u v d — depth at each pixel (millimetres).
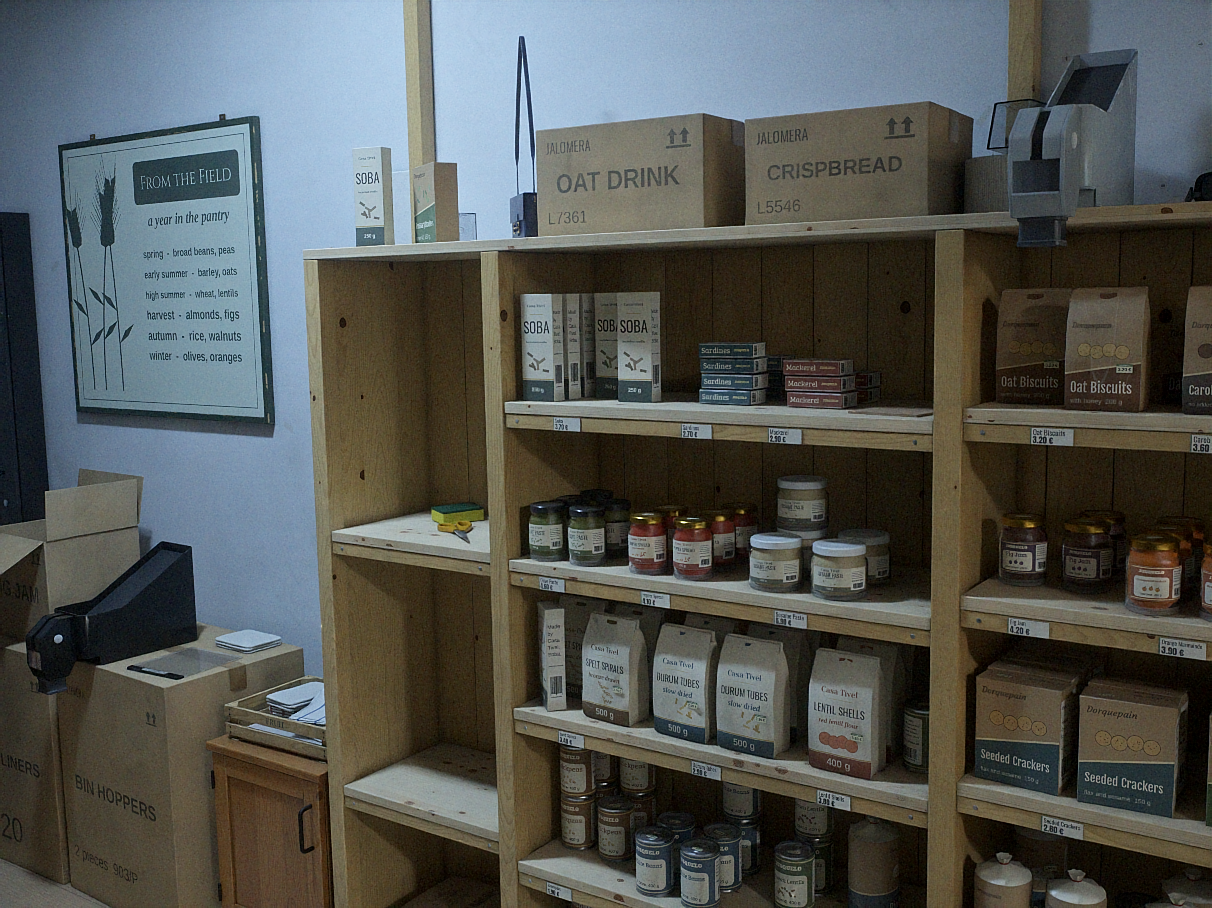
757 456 2461
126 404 3685
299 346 3256
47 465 4003
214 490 3526
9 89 3893
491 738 2955
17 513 3928
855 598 2068
